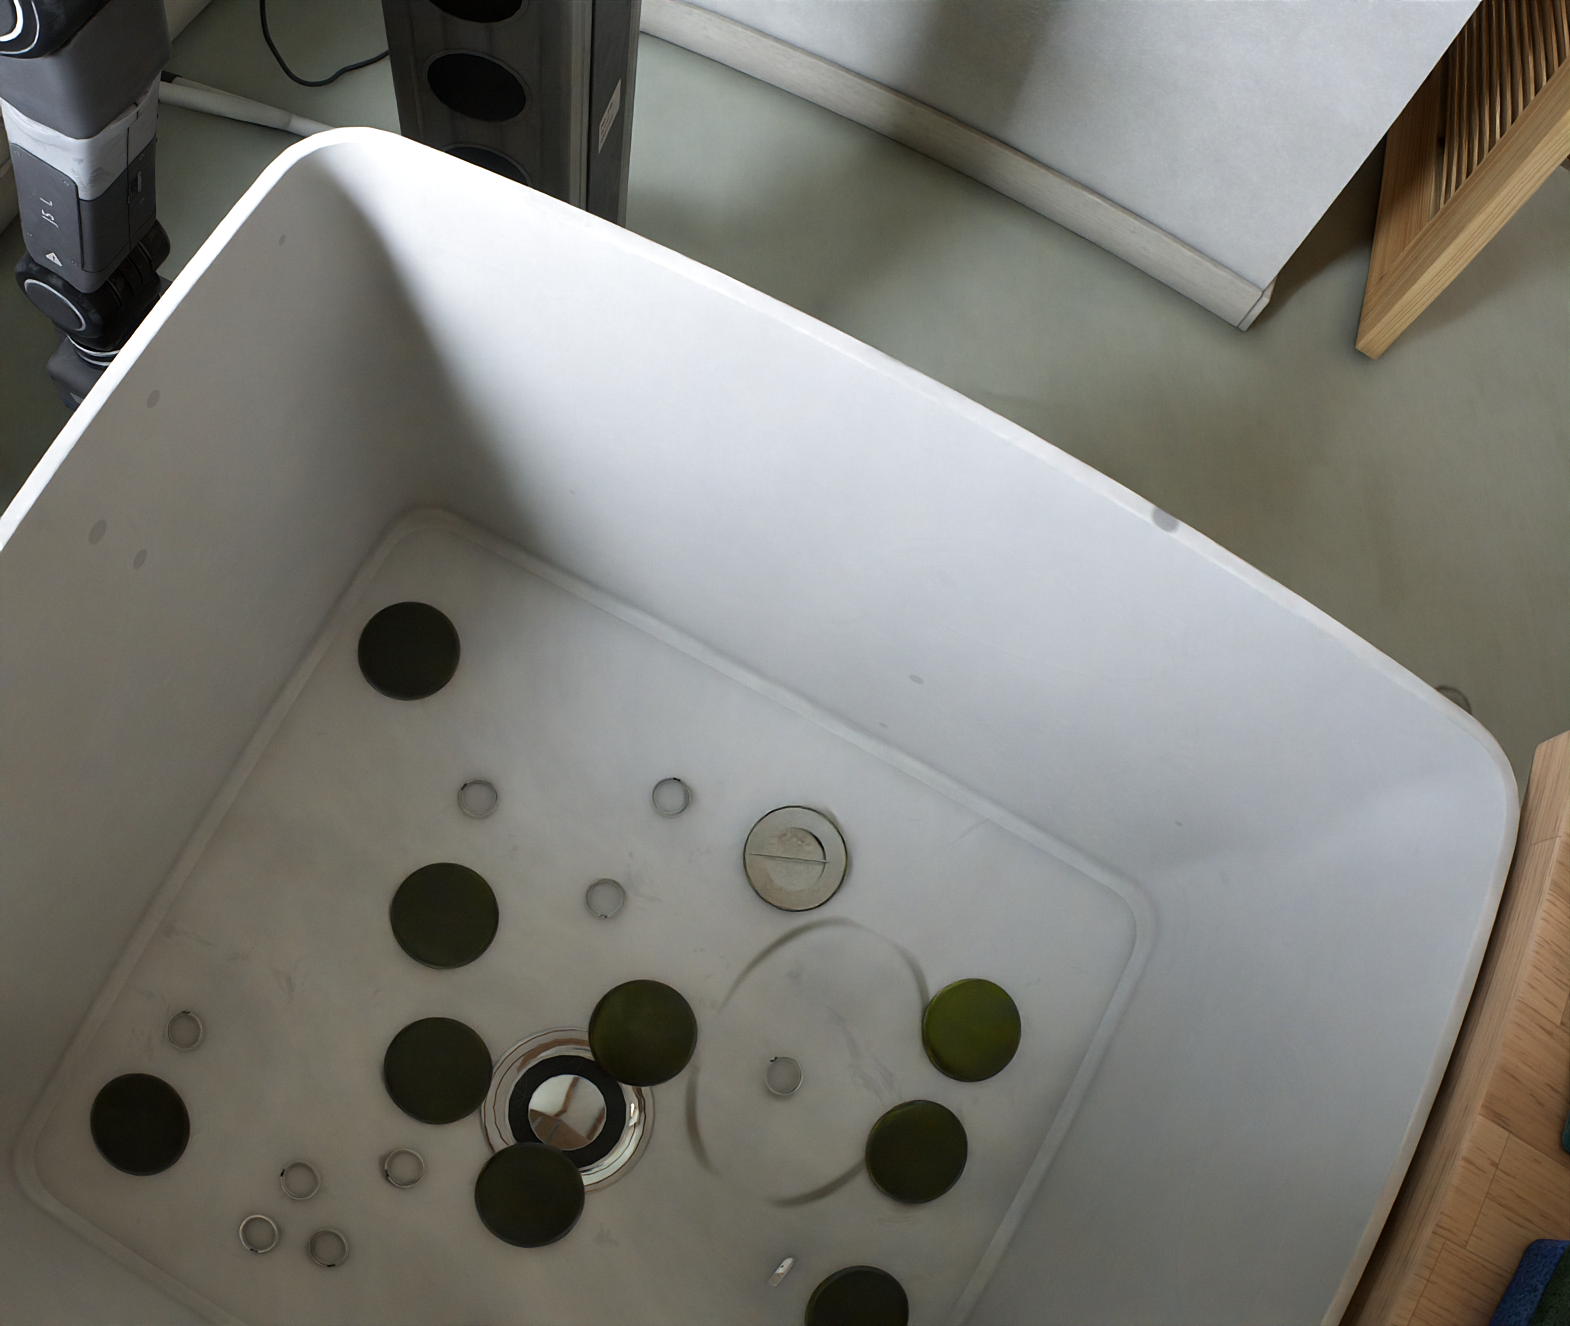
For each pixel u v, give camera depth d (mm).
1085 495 454
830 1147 690
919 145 1502
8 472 1413
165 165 1517
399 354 628
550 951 717
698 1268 674
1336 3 961
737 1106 696
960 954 715
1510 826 415
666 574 700
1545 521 1402
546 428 627
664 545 672
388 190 511
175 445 518
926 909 721
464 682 754
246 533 615
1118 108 1274
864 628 637
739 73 1547
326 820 735
